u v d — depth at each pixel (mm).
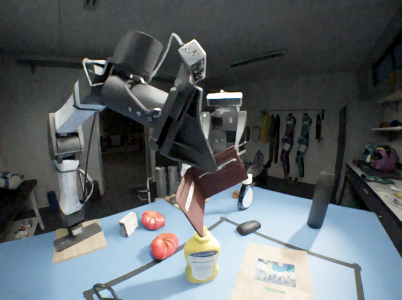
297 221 527
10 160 1249
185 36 1757
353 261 243
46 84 1564
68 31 1152
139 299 236
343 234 368
